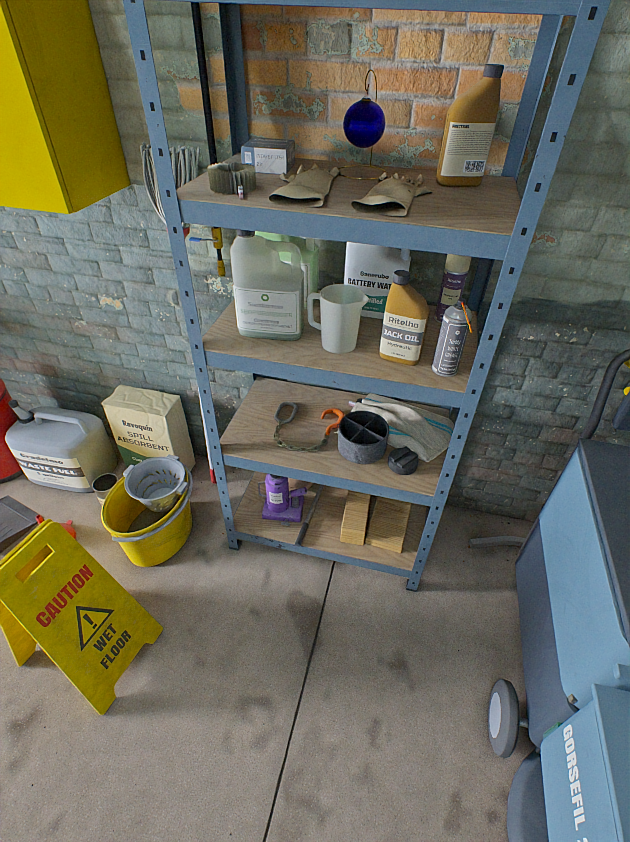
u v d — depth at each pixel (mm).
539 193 811
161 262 1602
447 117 1027
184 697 1467
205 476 2157
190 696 1470
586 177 1156
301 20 1089
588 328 1403
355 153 1242
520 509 1980
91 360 2000
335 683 1510
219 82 1209
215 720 1423
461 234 887
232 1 740
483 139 1029
